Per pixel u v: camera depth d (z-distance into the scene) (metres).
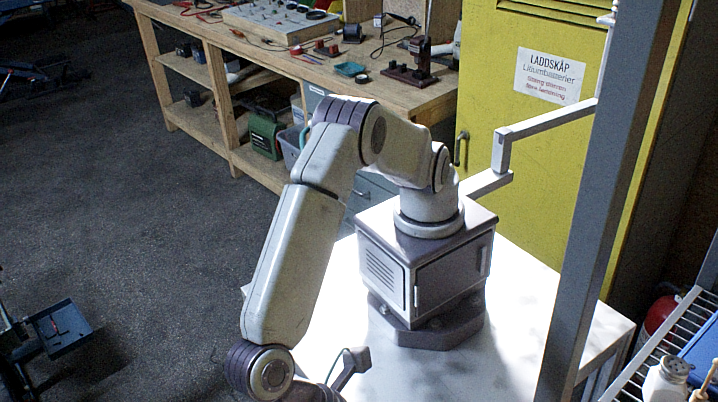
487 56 1.598
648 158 1.370
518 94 1.571
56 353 1.826
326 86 1.966
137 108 3.983
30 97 4.216
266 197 2.934
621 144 0.410
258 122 2.849
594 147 0.428
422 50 1.781
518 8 1.461
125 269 2.506
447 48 1.944
